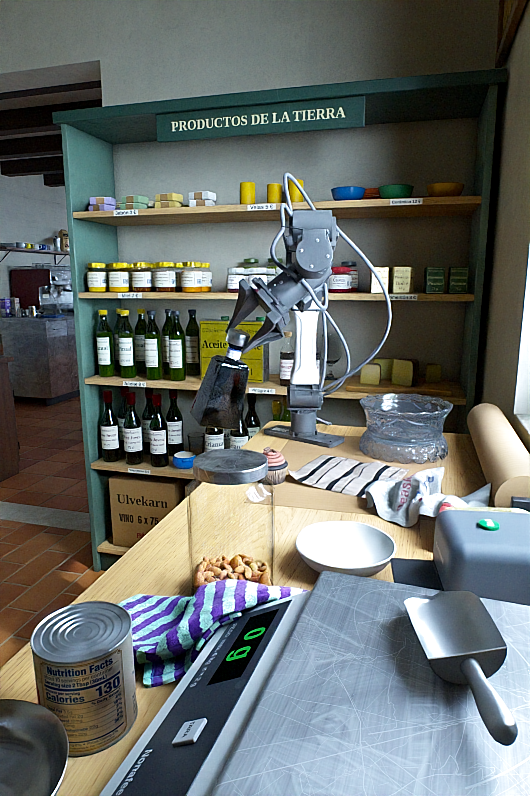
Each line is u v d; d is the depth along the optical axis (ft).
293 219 2.908
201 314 7.469
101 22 7.066
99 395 7.365
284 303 2.919
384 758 0.990
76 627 1.473
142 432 7.610
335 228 2.935
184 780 1.051
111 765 1.359
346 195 5.836
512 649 1.289
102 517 7.604
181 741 1.175
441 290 5.715
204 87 6.891
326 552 2.398
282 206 2.996
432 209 5.829
